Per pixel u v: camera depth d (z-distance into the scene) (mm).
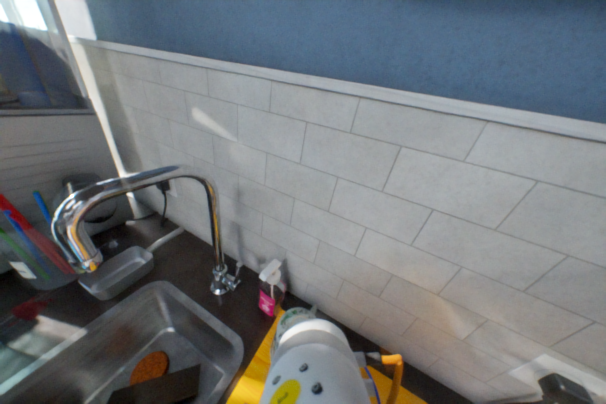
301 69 288
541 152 200
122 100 509
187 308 434
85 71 535
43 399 337
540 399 308
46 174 419
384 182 284
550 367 281
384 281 355
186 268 519
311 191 350
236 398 325
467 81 213
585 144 184
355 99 258
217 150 420
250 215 457
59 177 439
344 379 108
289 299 492
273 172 373
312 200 357
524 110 203
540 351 279
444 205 260
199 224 585
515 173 215
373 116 257
